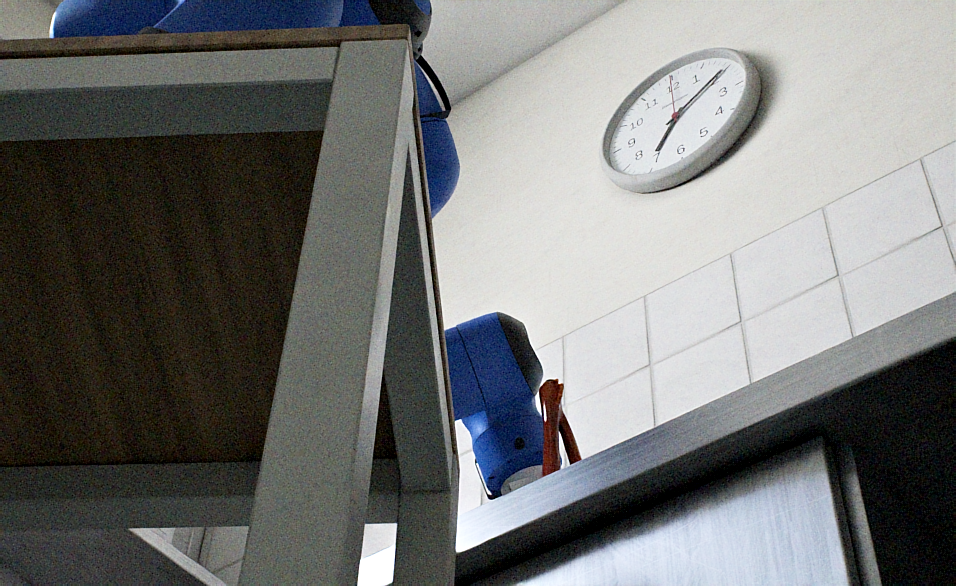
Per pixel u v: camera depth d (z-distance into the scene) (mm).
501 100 2909
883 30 2256
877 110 2140
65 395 1001
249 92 781
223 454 1038
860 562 898
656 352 2103
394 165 719
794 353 1923
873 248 1956
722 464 994
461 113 2984
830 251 2007
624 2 2846
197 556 2527
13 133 805
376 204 686
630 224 2351
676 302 2147
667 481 1008
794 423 963
